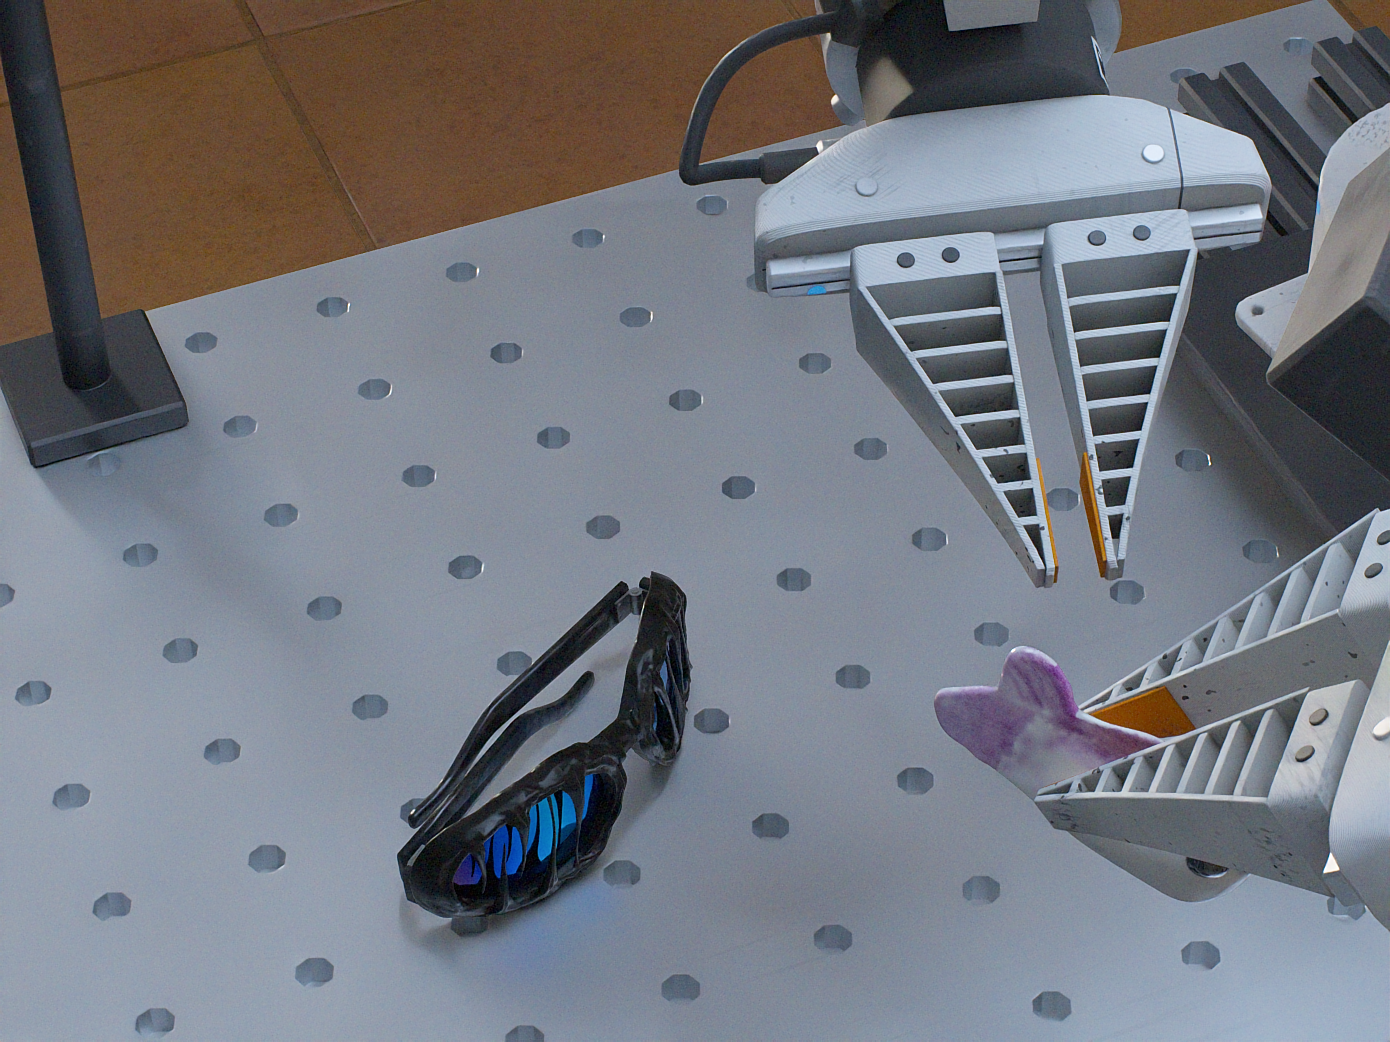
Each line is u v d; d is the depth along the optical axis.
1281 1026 1.109
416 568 1.264
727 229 1.397
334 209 2.656
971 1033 1.110
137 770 1.198
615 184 2.671
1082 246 0.874
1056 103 0.893
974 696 0.812
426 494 1.292
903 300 0.877
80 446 1.307
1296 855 0.739
